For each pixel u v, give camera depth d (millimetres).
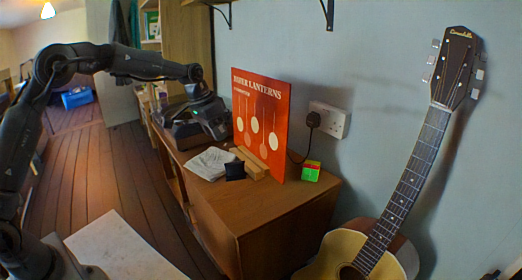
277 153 662
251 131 760
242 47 998
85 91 3601
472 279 394
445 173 451
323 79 694
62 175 1650
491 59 286
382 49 498
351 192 738
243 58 1020
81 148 2106
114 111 2542
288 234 660
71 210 1298
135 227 1241
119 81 2290
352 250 528
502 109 297
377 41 501
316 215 714
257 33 879
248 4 858
